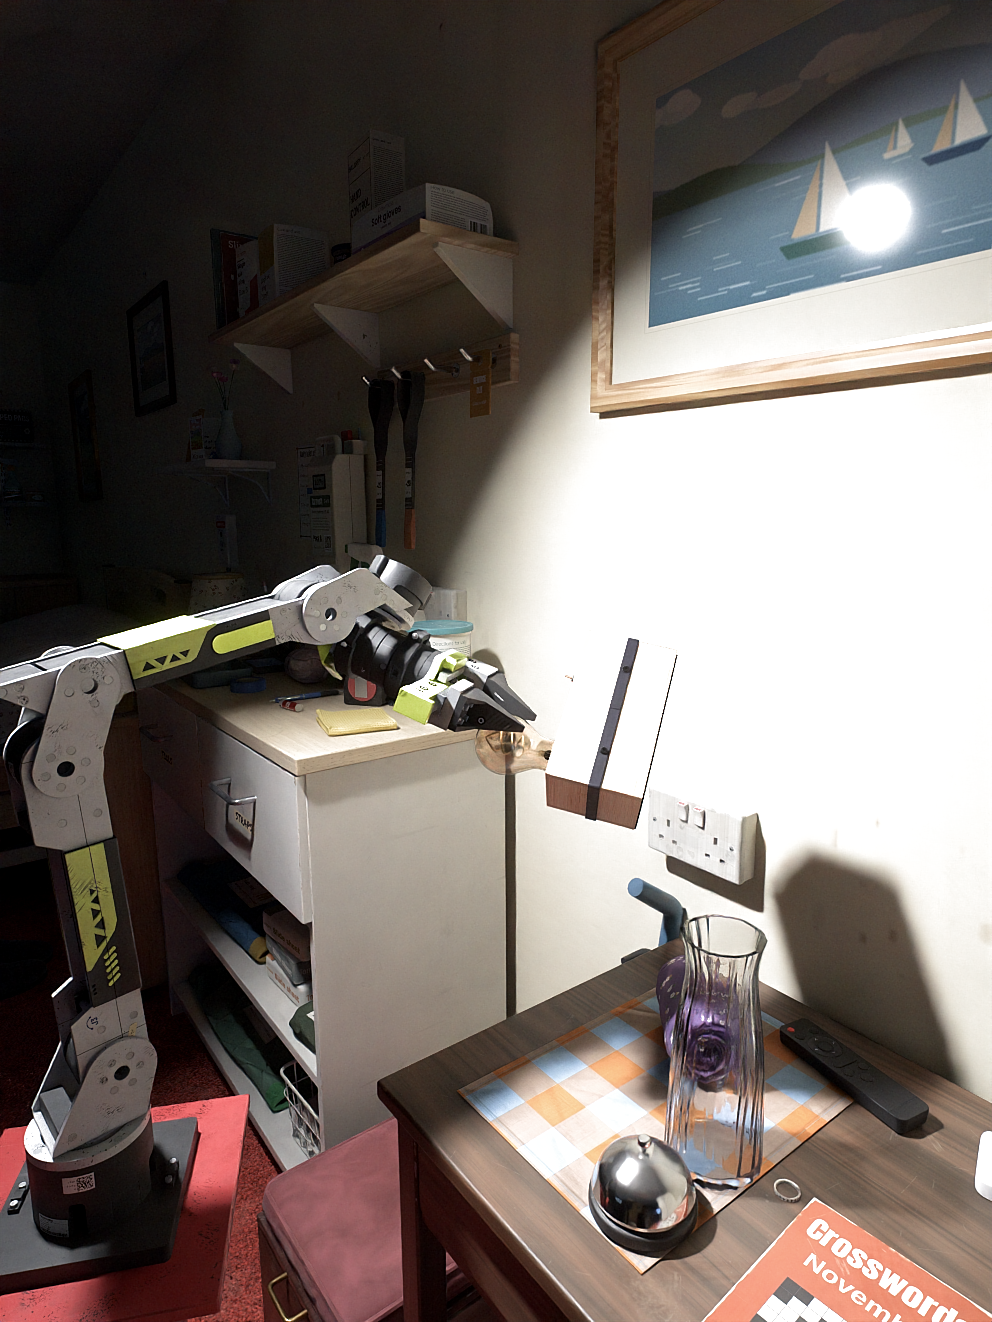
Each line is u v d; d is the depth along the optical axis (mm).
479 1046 833
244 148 1918
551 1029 860
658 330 984
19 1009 1949
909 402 765
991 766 743
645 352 1004
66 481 4160
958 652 755
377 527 1499
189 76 2148
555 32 1075
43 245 3608
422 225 1080
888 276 760
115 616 2503
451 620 1319
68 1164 633
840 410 820
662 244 965
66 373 3853
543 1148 697
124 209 2771
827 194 798
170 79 2241
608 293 1034
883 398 784
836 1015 903
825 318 814
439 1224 748
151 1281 623
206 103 2075
